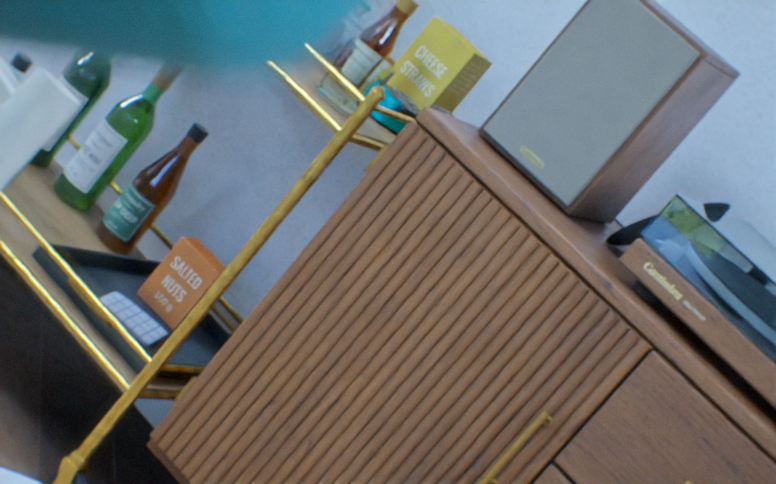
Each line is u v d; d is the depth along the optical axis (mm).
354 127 2550
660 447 2313
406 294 2481
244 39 77
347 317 2514
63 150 3330
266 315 2569
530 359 2398
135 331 2804
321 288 2535
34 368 3052
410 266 2481
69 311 2739
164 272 2957
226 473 2577
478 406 2421
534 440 2385
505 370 2410
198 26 76
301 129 3127
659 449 2313
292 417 2537
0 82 960
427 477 2444
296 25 78
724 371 2390
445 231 2466
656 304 2425
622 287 2387
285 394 2544
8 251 2780
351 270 2519
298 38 79
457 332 2444
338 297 2524
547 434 2378
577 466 2356
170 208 3223
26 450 2794
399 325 2483
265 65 79
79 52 81
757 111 2796
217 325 3039
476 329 2433
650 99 2498
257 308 2575
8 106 947
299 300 2548
